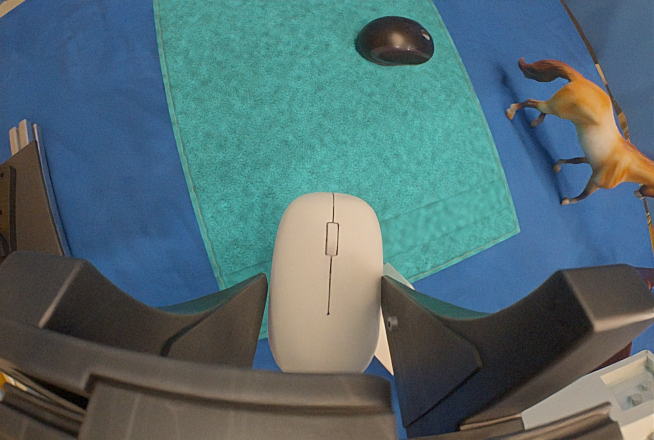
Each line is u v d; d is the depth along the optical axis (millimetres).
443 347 70
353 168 302
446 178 319
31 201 212
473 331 58
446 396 67
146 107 273
